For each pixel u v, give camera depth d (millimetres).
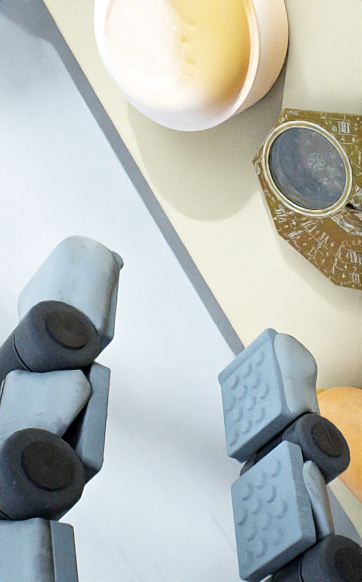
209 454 366
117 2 278
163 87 279
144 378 357
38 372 126
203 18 261
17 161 353
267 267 324
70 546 102
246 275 331
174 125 294
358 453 284
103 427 121
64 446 112
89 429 119
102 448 118
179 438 358
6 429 116
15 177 349
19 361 127
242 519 143
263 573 136
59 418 117
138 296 372
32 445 108
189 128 292
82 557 304
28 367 126
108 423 336
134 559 319
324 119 274
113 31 283
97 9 284
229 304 342
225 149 314
